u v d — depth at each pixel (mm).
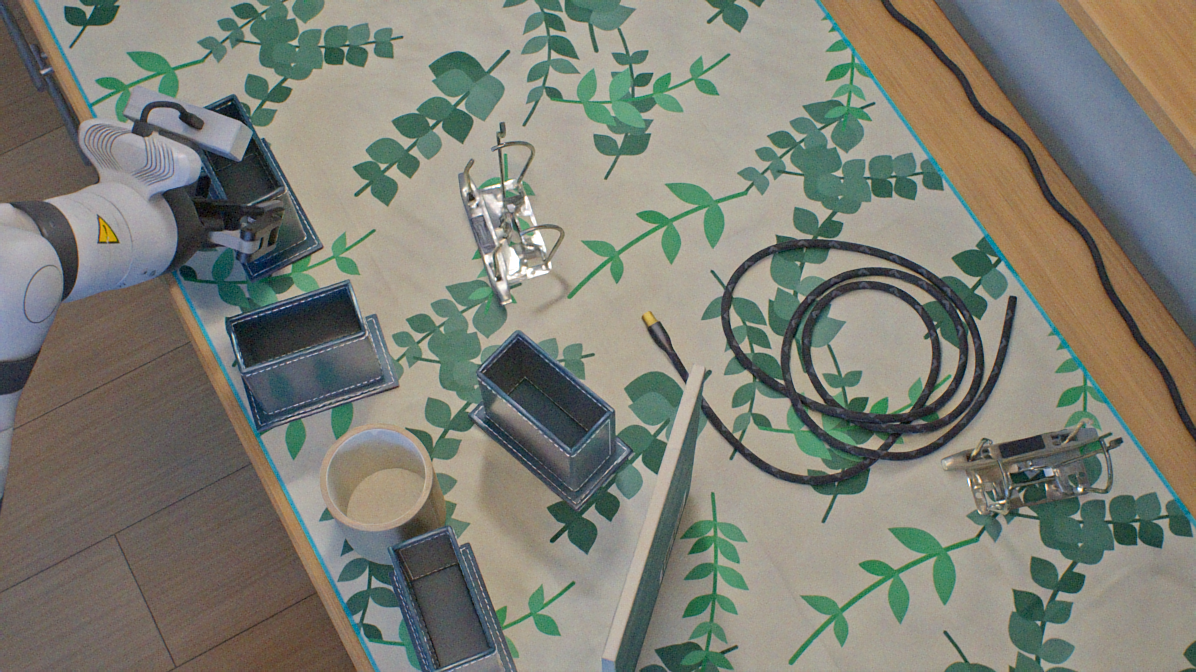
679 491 1169
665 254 1393
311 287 1385
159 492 2091
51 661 2012
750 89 1452
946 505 1309
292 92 1456
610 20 1480
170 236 1166
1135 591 1281
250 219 1272
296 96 1454
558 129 1439
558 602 1282
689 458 1177
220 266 1393
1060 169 1422
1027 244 1394
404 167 1427
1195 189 1286
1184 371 1350
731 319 1370
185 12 1488
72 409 2134
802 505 1310
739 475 1320
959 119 1440
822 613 1277
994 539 1298
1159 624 1271
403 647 1270
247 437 1336
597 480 1314
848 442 1329
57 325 2179
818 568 1290
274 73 1463
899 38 1471
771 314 1372
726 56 1465
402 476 1315
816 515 1307
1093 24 921
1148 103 909
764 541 1299
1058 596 1280
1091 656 1263
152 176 1146
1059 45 1369
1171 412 1337
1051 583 1284
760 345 1361
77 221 1083
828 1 1486
